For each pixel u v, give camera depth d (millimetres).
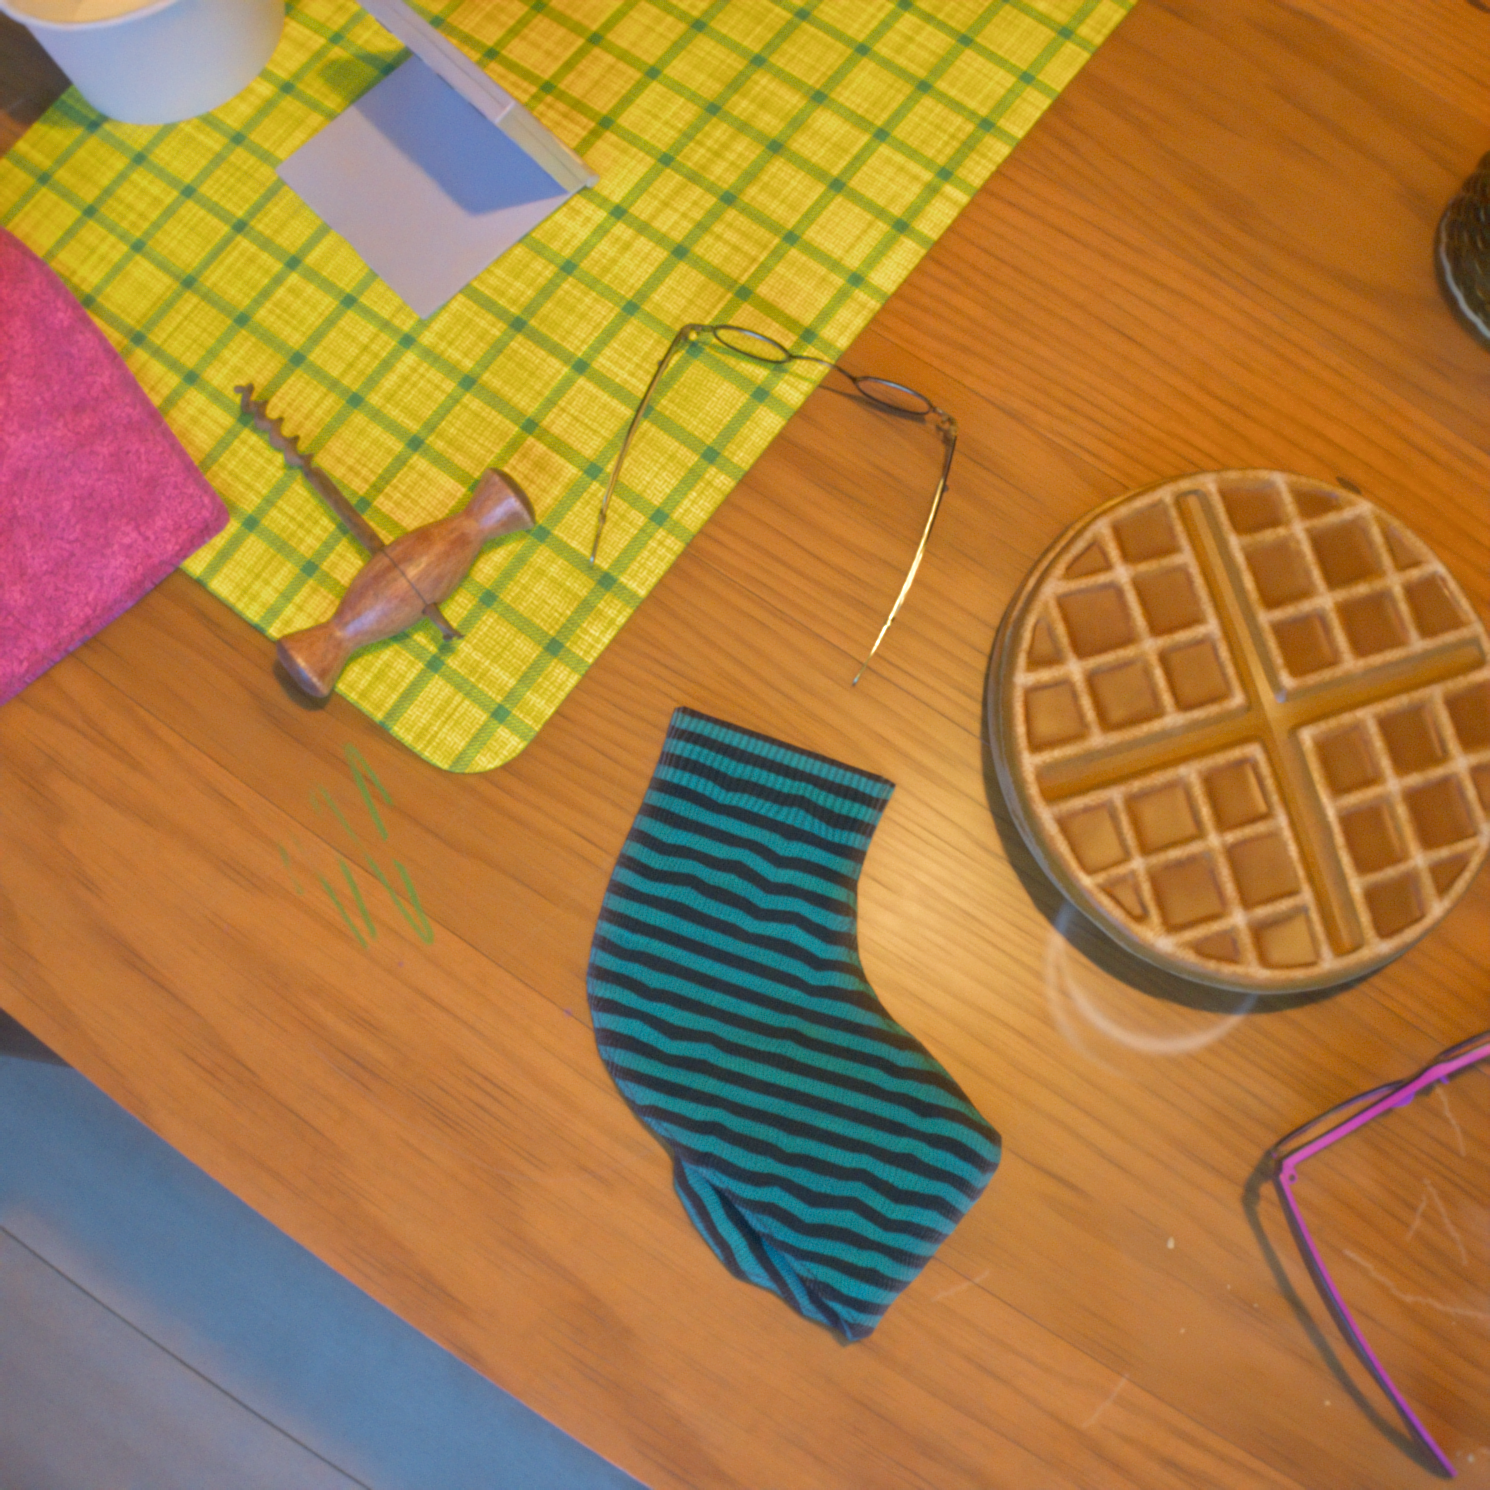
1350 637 541
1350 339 608
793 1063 534
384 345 605
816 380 601
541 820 567
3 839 566
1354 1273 531
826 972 547
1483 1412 518
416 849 565
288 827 567
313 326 608
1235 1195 537
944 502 593
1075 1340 527
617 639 582
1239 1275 531
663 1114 532
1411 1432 500
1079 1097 546
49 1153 1277
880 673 579
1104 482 595
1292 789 533
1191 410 601
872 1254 507
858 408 601
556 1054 550
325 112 630
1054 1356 526
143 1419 1228
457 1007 553
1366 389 604
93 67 583
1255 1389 522
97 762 573
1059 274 614
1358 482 595
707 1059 538
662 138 625
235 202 621
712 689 578
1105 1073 547
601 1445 520
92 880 563
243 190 622
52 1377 1235
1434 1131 541
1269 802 529
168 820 568
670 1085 535
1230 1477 515
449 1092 547
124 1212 1267
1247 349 607
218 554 587
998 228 618
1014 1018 552
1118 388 603
